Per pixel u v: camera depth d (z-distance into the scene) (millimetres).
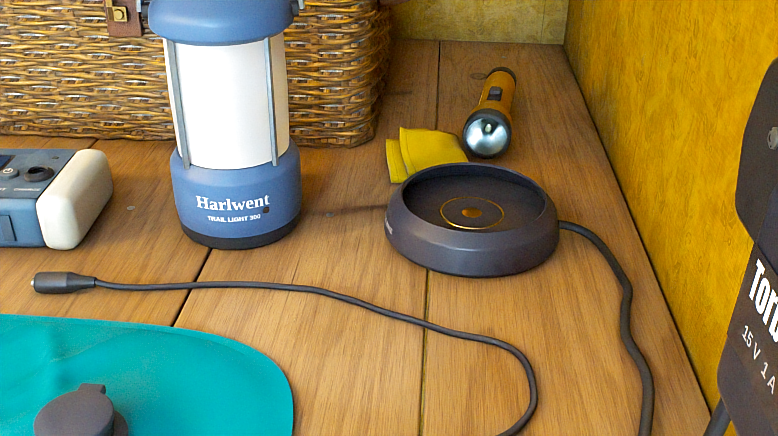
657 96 516
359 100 637
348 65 618
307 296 469
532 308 461
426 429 374
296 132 649
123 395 378
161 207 562
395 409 386
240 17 435
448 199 546
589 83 751
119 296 466
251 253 510
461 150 610
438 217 524
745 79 368
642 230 537
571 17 872
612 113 646
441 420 380
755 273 164
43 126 662
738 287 365
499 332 440
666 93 495
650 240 516
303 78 627
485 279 487
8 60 638
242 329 440
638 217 549
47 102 655
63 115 658
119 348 414
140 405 371
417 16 917
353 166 625
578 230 528
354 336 436
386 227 524
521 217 525
